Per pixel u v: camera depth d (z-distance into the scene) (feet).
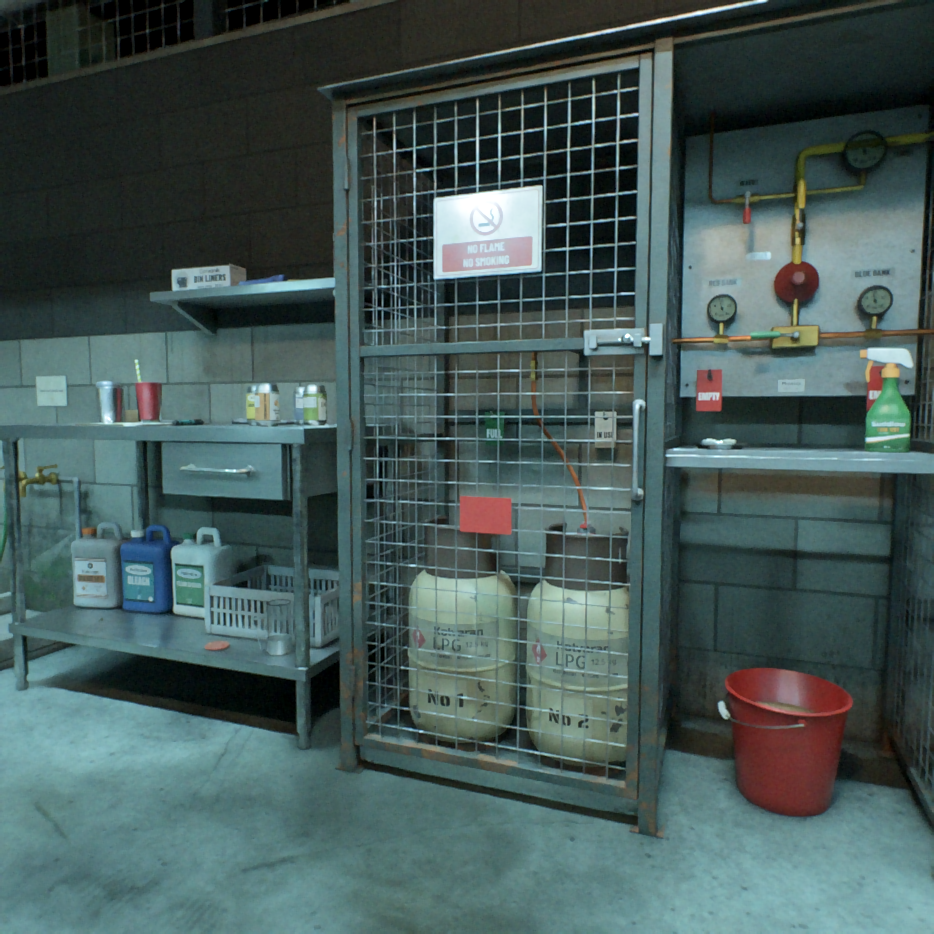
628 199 6.420
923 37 4.357
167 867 4.342
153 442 8.701
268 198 7.832
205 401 8.360
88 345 8.981
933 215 5.576
